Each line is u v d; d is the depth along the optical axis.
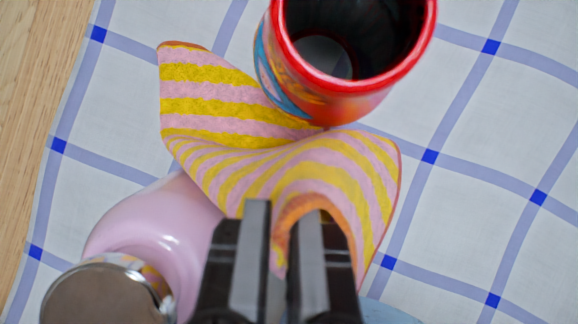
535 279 0.342
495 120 0.326
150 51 0.324
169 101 0.311
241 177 0.169
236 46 0.323
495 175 0.332
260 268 0.087
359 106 0.165
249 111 0.311
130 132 0.332
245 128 0.317
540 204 0.334
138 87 0.328
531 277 0.342
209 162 0.208
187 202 0.201
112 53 0.325
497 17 0.316
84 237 0.344
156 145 0.334
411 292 0.346
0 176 0.340
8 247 0.347
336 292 0.088
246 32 0.321
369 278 0.345
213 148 0.233
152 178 0.337
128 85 0.327
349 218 0.132
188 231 0.187
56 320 0.149
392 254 0.342
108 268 0.146
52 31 0.324
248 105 0.309
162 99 0.310
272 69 0.160
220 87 0.310
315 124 0.190
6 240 0.347
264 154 0.195
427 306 0.347
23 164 0.338
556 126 0.326
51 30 0.324
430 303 0.347
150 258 0.171
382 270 0.344
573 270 0.341
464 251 0.340
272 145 0.319
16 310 0.353
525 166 0.331
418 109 0.326
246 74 0.313
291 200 0.103
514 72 0.321
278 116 0.304
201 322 0.074
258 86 0.309
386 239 0.340
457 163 0.331
